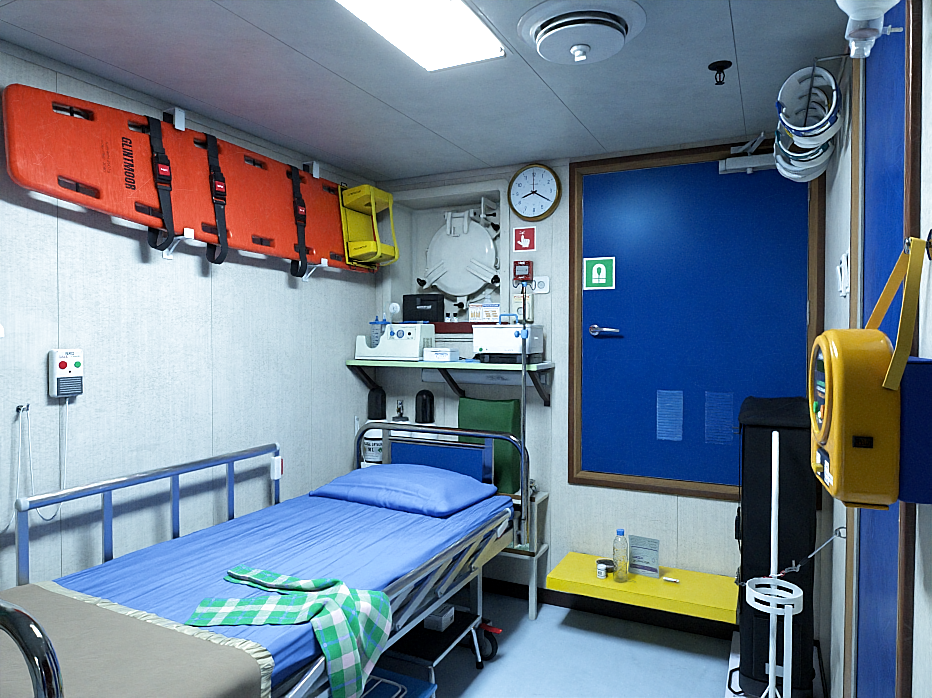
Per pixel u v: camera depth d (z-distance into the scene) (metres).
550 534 3.078
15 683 1.233
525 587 3.134
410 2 1.563
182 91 2.182
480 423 3.085
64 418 1.966
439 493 2.488
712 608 2.412
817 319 2.540
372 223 3.351
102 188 1.970
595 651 2.626
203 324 2.448
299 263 2.943
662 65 1.966
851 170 1.593
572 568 2.805
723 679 2.410
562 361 3.036
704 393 2.760
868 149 1.484
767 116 2.424
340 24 1.708
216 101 2.278
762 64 1.955
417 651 2.196
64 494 1.860
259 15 1.659
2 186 1.799
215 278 2.498
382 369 3.501
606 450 2.958
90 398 2.041
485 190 3.193
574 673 2.455
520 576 3.152
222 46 1.839
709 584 2.625
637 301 2.883
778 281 2.623
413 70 2.009
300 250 2.786
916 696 0.898
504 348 2.881
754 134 2.644
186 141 2.296
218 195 2.383
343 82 2.105
